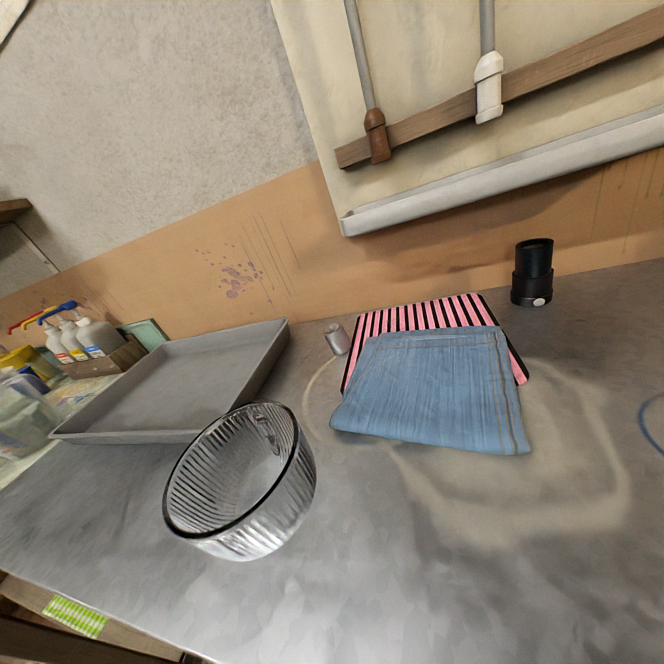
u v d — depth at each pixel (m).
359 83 0.318
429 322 0.397
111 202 0.511
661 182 0.319
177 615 0.193
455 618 0.148
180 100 0.385
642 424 0.197
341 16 0.290
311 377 0.384
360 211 0.399
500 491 0.192
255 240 0.487
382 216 0.331
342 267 0.479
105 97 0.405
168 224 0.510
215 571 0.209
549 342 0.293
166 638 0.184
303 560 0.196
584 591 0.141
